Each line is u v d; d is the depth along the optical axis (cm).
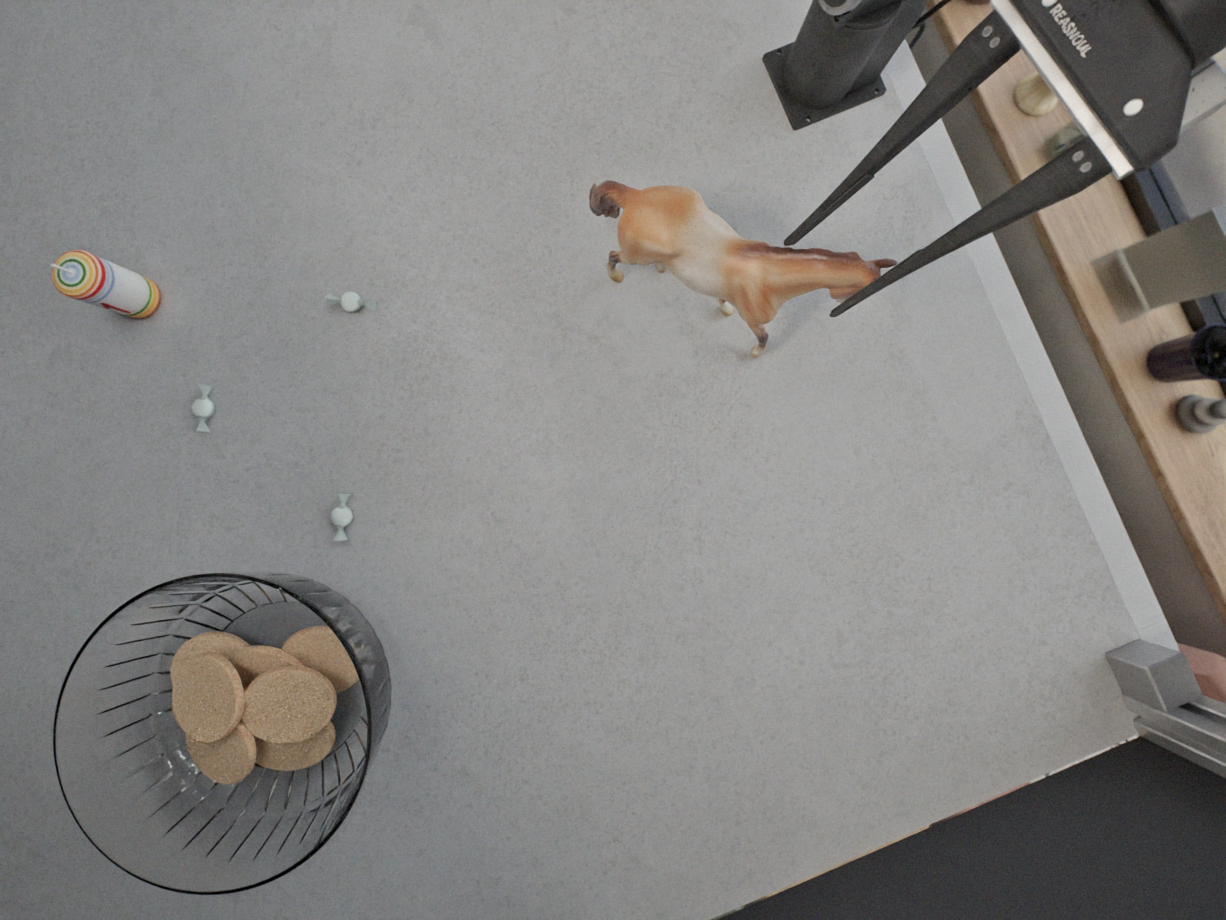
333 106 46.0
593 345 45.3
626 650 44.4
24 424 44.8
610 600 44.5
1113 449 100.1
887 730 44.2
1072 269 91.3
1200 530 89.7
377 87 46.1
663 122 46.1
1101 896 34.0
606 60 46.3
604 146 46.0
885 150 26.9
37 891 43.4
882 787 44.0
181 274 45.4
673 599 44.5
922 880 39.7
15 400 44.9
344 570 44.5
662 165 45.9
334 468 44.8
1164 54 19.4
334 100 46.0
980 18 92.9
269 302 45.3
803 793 44.0
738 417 45.1
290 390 45.0
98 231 45.5
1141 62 19.9
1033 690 44.4
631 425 45.1
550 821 43.8
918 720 44.3
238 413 44.9
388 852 43.6
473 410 45.1
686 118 46.1
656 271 45.6
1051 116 92.3
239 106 45.9
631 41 46.3
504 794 43.9
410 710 44.1
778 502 44.9
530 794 43.9
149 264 45.4
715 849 43.8
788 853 43.8
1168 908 32.0
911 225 45.8
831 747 44.1
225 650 41.3
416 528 44.7
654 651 44.4
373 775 43.9
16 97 45.9
